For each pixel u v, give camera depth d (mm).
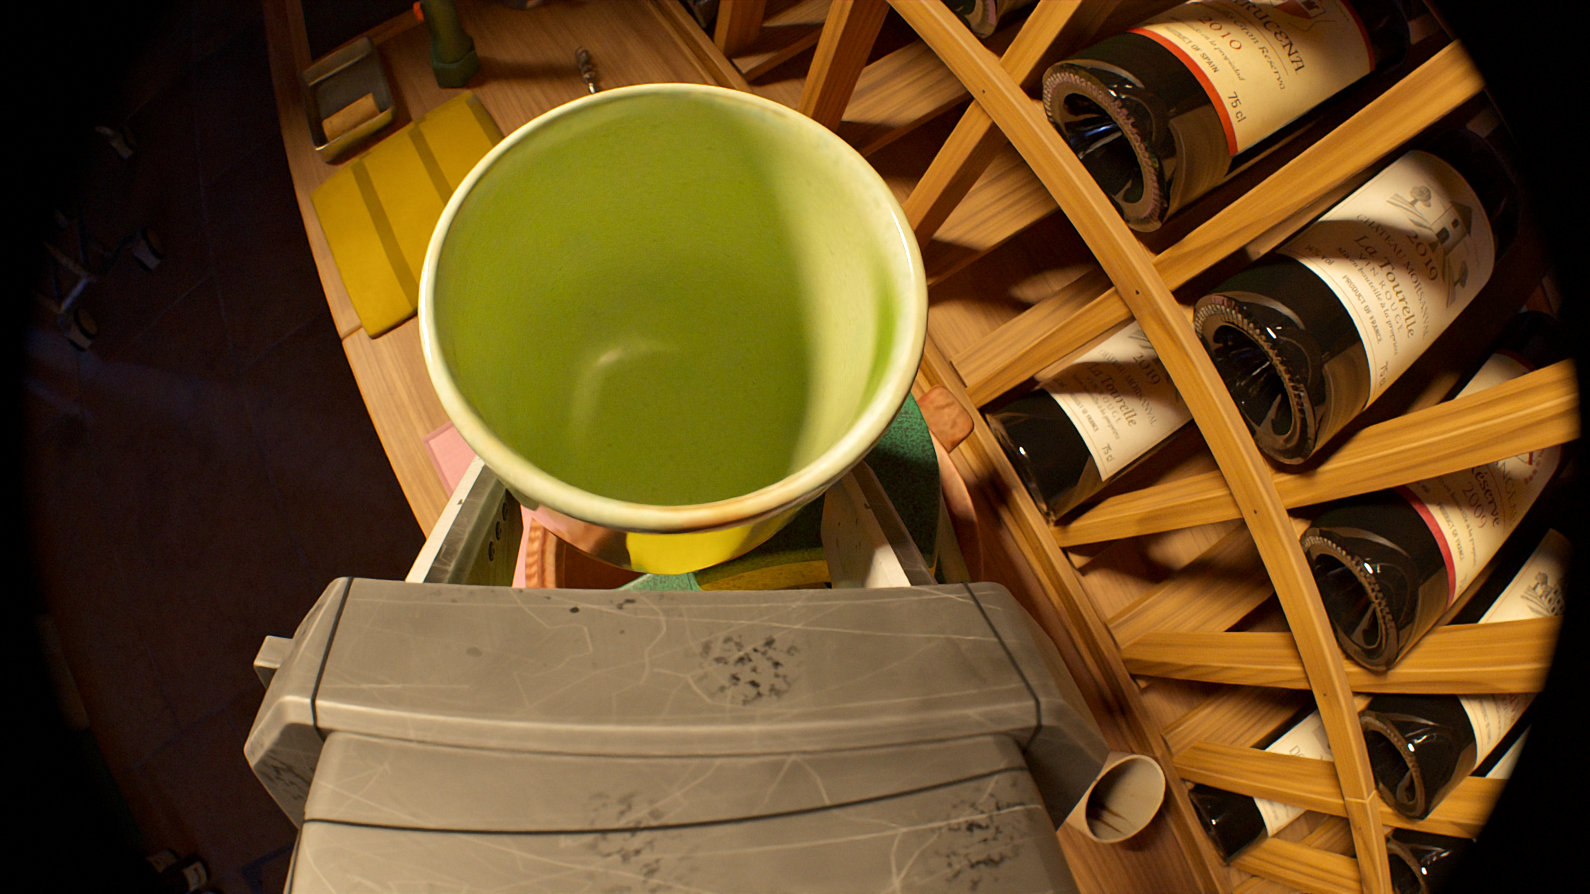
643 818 60
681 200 150
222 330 1134
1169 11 205
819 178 126
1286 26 180
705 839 59
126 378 1053
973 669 78
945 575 261
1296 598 241
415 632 73
